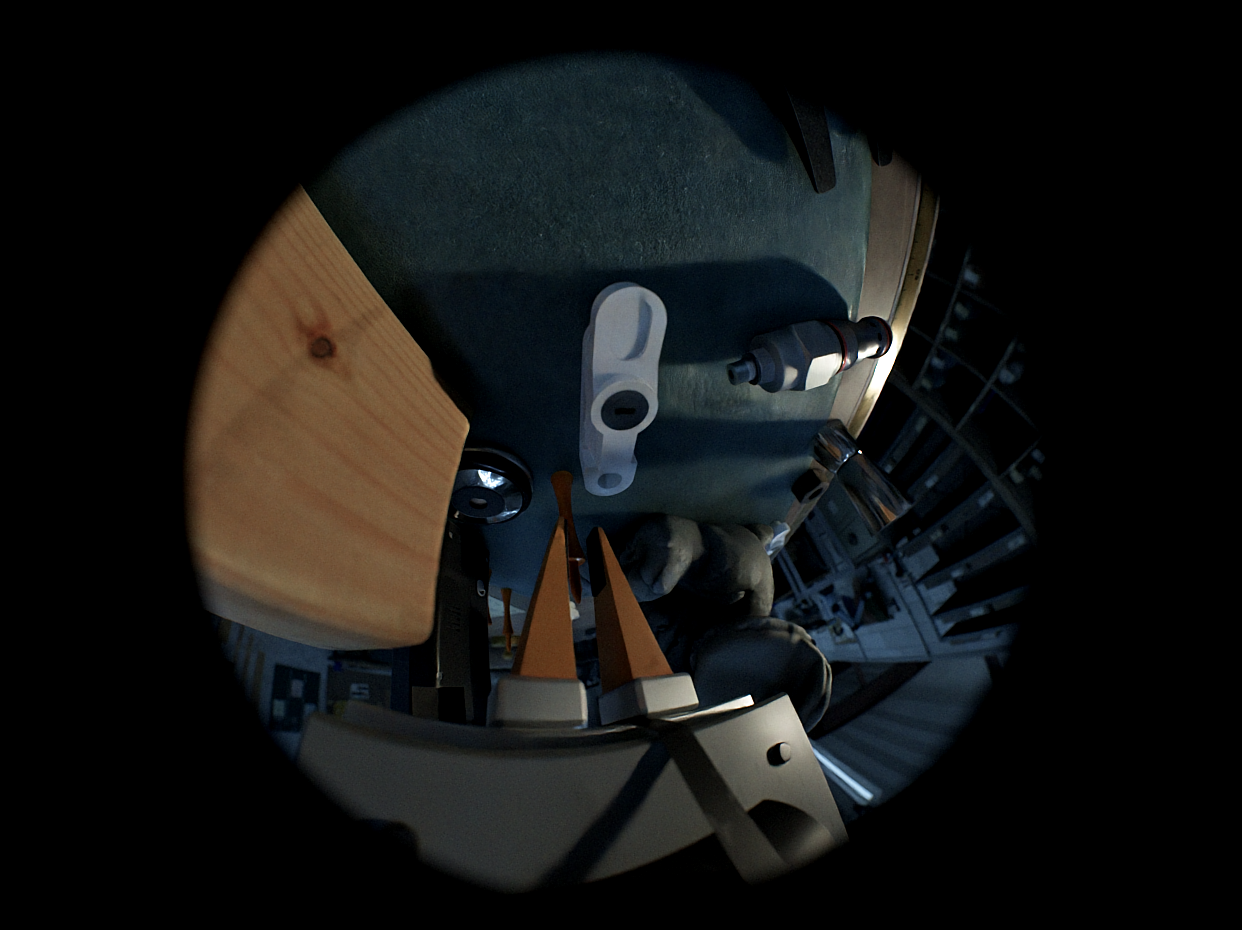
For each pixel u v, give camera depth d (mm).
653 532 165
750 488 204
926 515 1193
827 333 78
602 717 64
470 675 111
